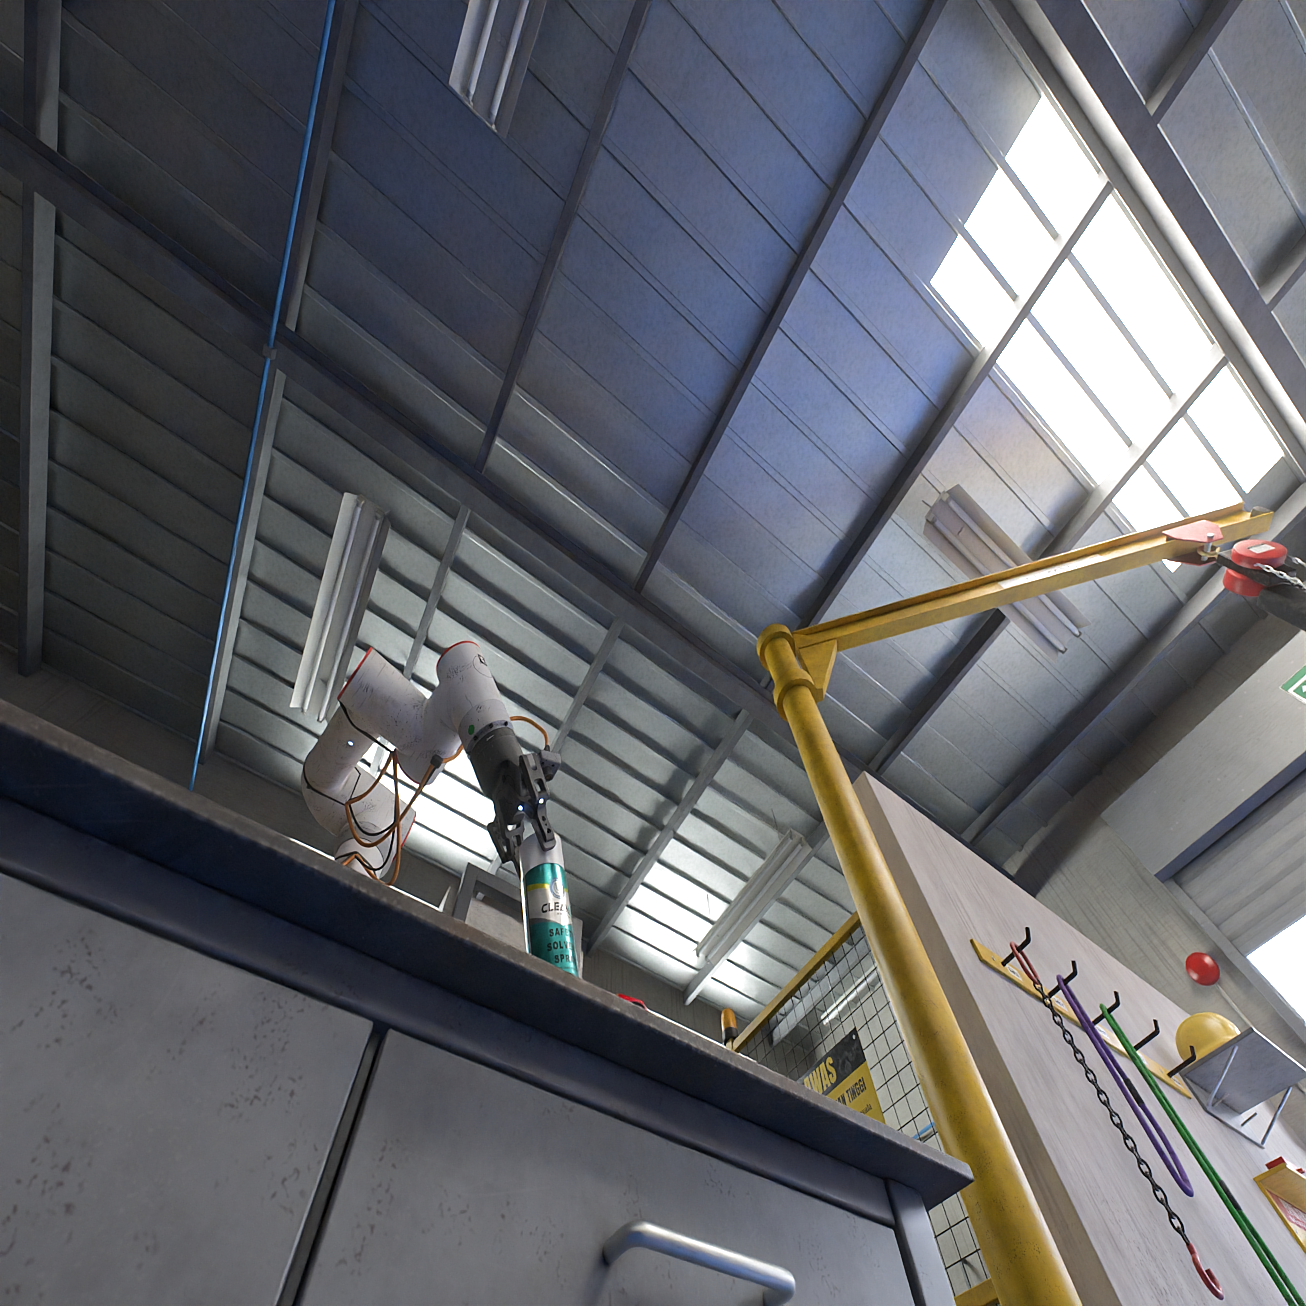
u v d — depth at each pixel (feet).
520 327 8.890
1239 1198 5.531
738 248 8.487
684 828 13.603
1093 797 12.990
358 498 8.668
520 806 2.323
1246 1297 4.325
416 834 13.526
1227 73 7.657
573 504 10.128
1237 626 11.468
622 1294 1.067
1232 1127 6.773
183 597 10.767
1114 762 12.860
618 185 8.126
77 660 11.313
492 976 1.226
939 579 10.896
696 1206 1.265
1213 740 10.860
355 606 9.553
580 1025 1.311
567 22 7.368
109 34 7.336
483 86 6.677
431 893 13.370
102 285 8.541
